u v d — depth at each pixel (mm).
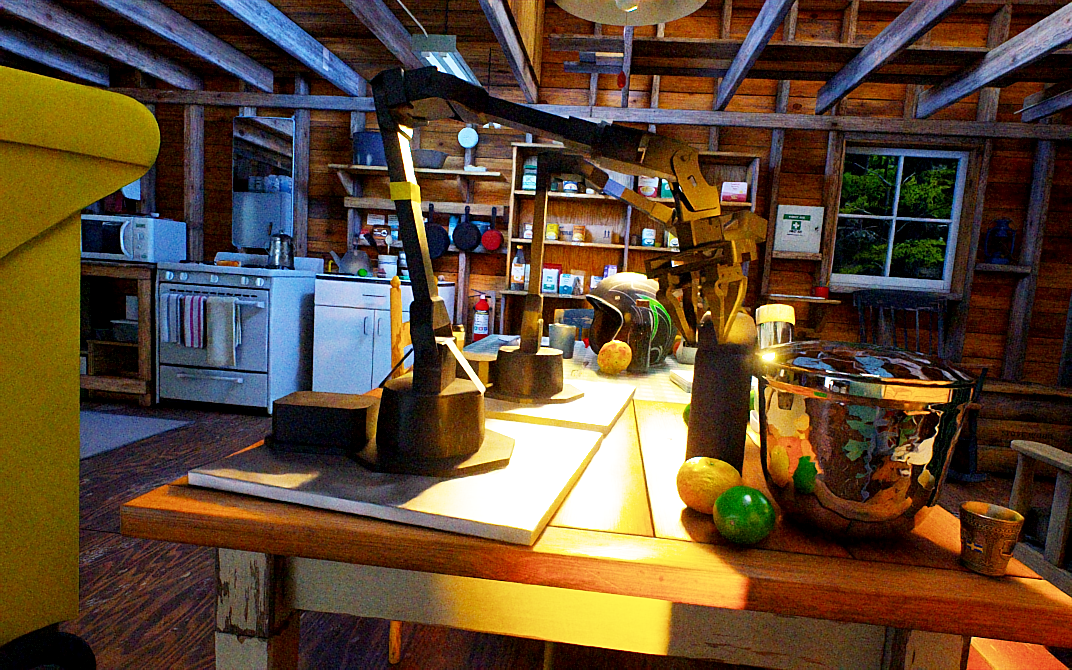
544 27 4142
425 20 3180
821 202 4061
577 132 699
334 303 3888
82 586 1781
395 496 605
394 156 714
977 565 557
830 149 3966
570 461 757
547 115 701
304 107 4177
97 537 2085
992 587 531
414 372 716
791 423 600
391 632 1522
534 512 588
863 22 3928
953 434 569
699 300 3803
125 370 4187
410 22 3219
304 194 4382
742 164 3907
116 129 1207
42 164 1143
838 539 617
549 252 4137
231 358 3662
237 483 622
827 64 3416
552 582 541
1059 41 2585
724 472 644
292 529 563
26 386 1181
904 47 2726
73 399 1238
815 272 4070
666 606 638
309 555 564
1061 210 3919
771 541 598
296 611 725
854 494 571
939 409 548
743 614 630
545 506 605
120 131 1212
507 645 1636
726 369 717
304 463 684
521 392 1115
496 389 1140
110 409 3721
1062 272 3955
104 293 4665
